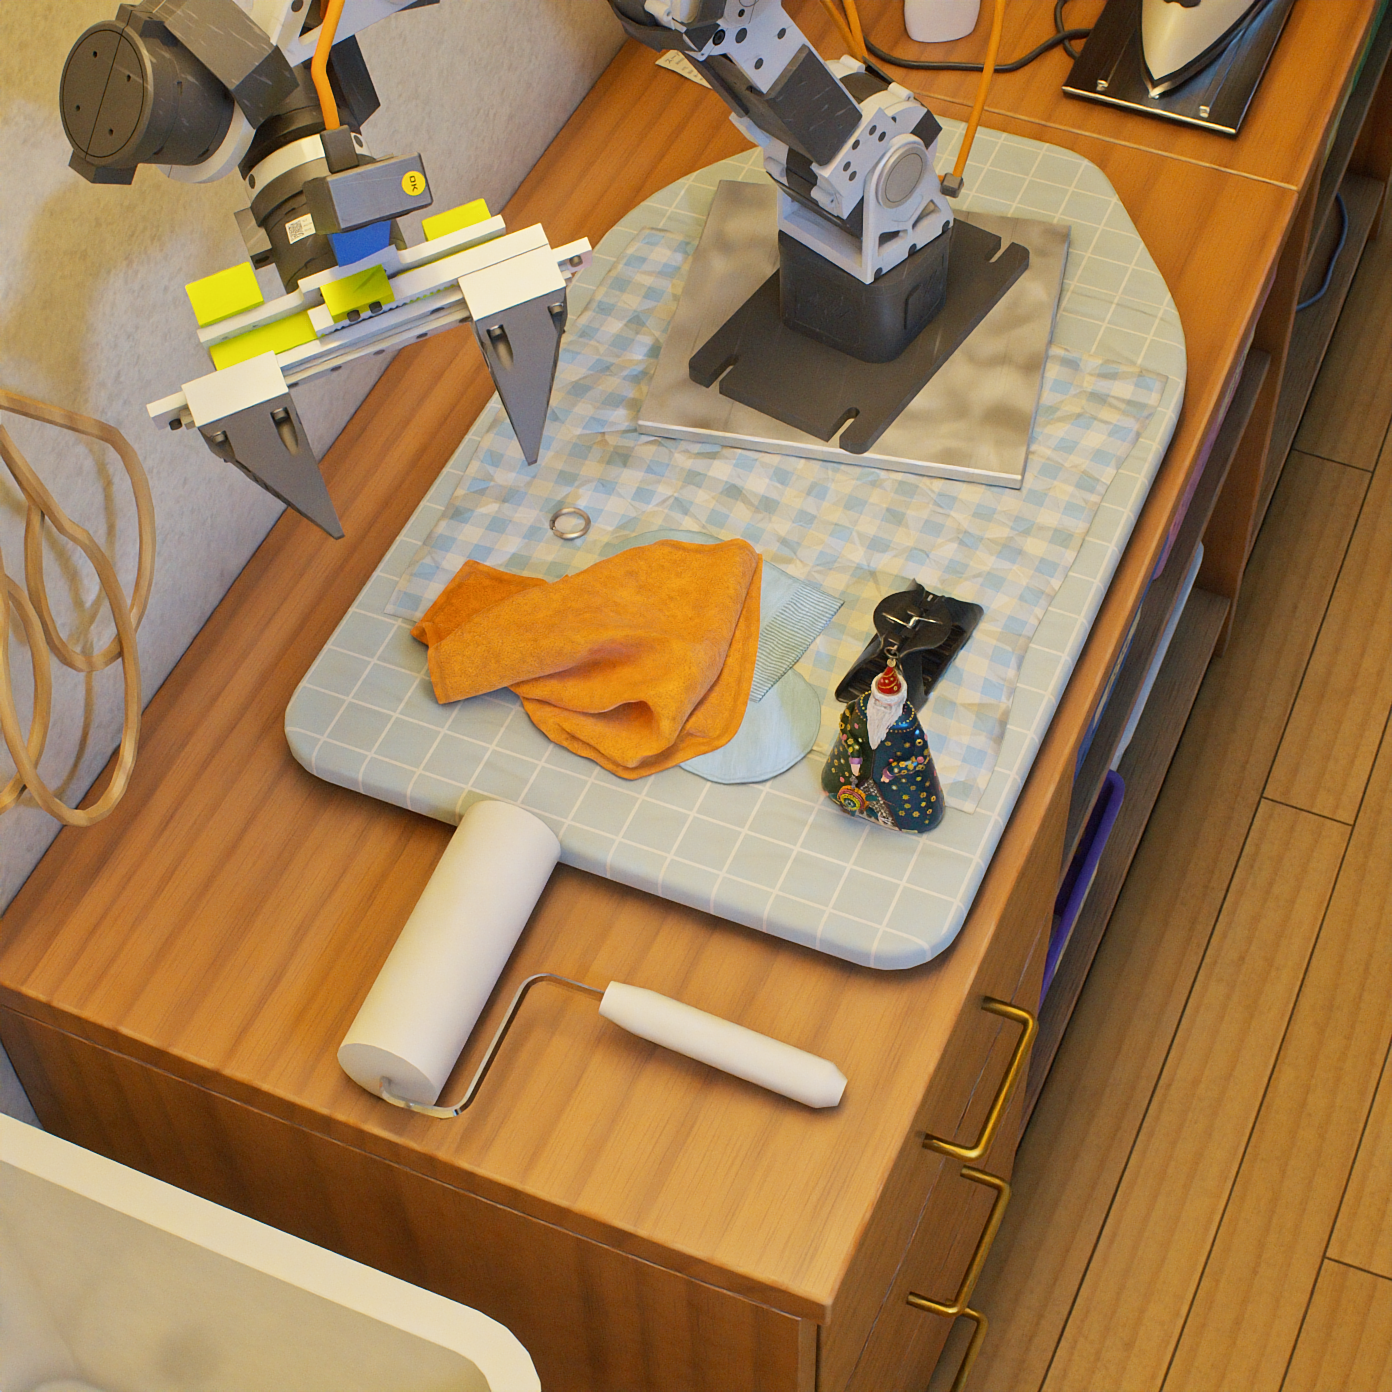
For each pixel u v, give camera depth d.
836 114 1.360
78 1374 1.465
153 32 1.017
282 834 1.397
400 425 1.592
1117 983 2.195
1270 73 1.792
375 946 1.349
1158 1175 2.077
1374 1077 2.126
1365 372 2.657
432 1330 1.220
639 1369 1.378
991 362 1.547
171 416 1.082
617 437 1.533
